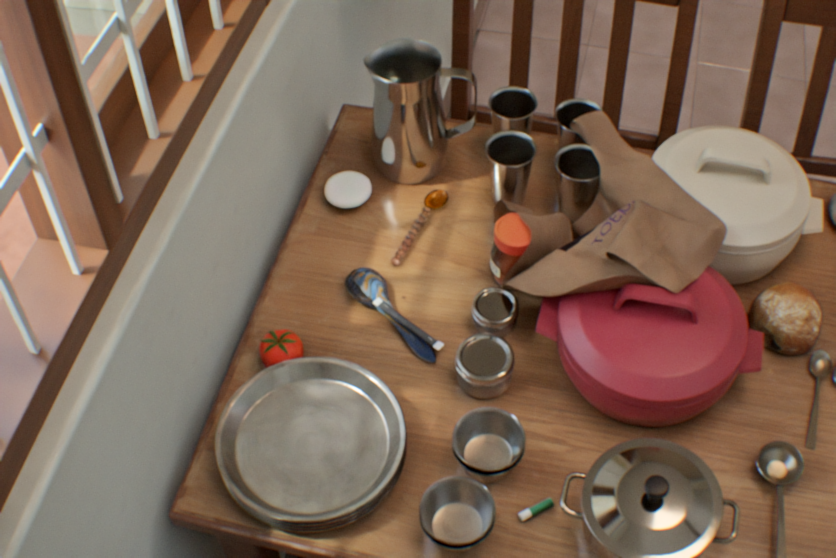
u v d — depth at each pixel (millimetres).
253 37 1474
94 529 1164
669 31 3045
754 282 1491
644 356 1293
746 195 1433
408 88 1497
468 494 1265
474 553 1249
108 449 1172
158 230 1250
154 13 1343
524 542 1255
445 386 1401
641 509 1188
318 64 1696
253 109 1448
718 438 1334
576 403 1377
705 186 1446
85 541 1144
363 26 1915
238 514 1291
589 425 1355
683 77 1817
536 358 1423
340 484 1286
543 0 3150
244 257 1514
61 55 997
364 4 1896
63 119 1027
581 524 1239
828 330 1433
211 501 1303
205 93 1358
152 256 1228
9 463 1021
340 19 1769
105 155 1163
